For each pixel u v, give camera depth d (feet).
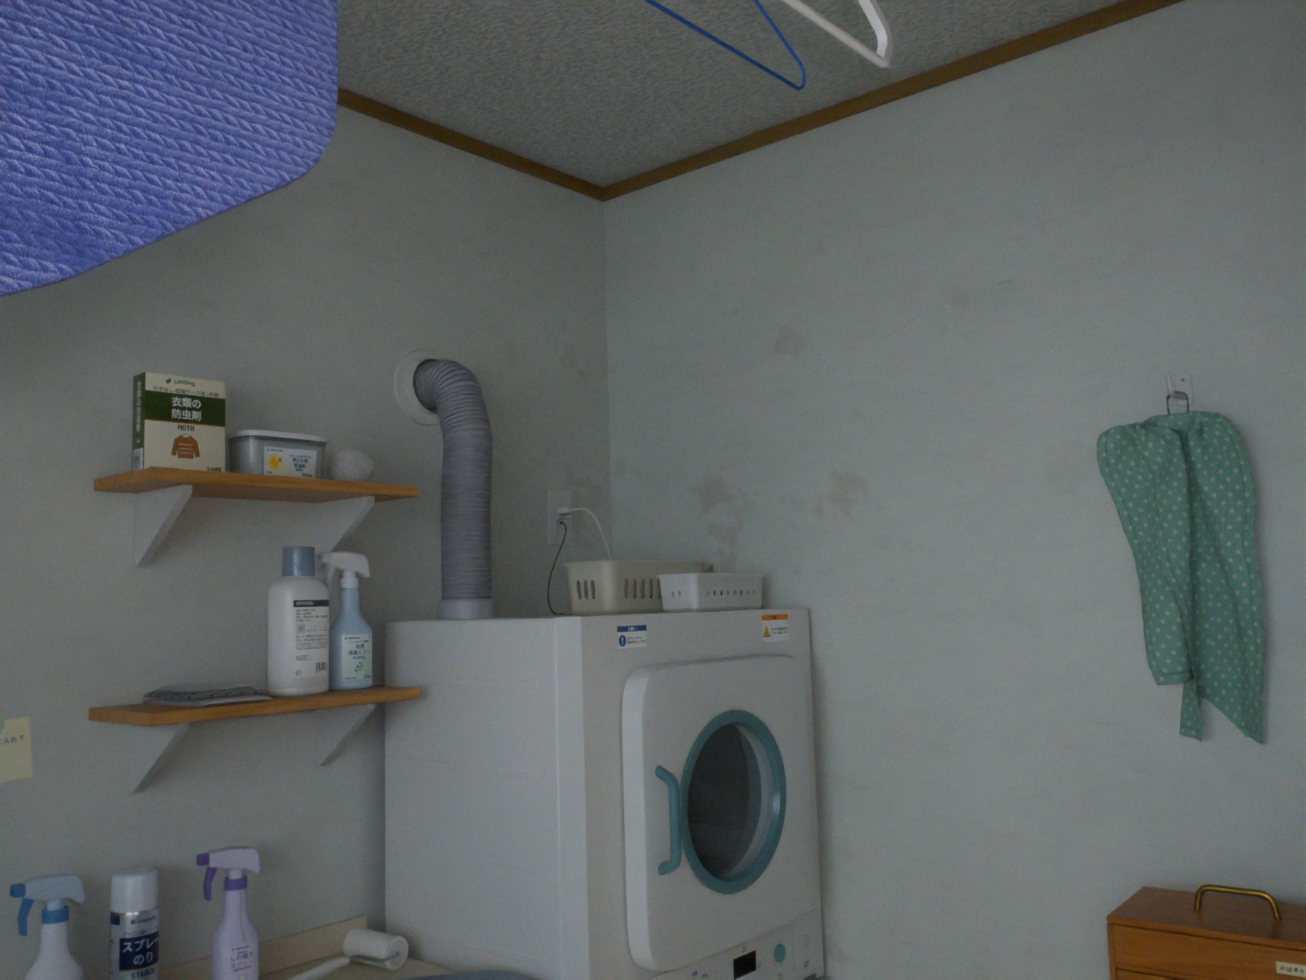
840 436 7.178
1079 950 6.019
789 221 7.537
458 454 6.746
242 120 0.901
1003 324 6.512
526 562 7.734
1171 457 5.672
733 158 7.881
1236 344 5.697
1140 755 5.878
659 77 6.866
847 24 6.299
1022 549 6.357
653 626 6.026
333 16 0.974
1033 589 6.302
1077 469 6.182
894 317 6.977
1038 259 6.399
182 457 5.536
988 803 6.396
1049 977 6.114
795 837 6.580
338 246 6.802
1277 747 5.468
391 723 6.560
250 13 0.914
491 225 7.772
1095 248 6.192
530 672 5.828
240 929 5.595
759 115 7.446
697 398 7.961
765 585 7.485
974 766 6.463
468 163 7.663
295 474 5.942
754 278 7.698
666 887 5.688
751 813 6.777
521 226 7.991
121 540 5.656
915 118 6.966
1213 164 5.821
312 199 6.692
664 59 6.641
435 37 6.306
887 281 7.025
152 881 5.312
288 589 5.815
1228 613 5.596
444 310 7.385
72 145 0.798
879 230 7.084
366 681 6.203
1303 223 5.533
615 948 5.587
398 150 7.216
